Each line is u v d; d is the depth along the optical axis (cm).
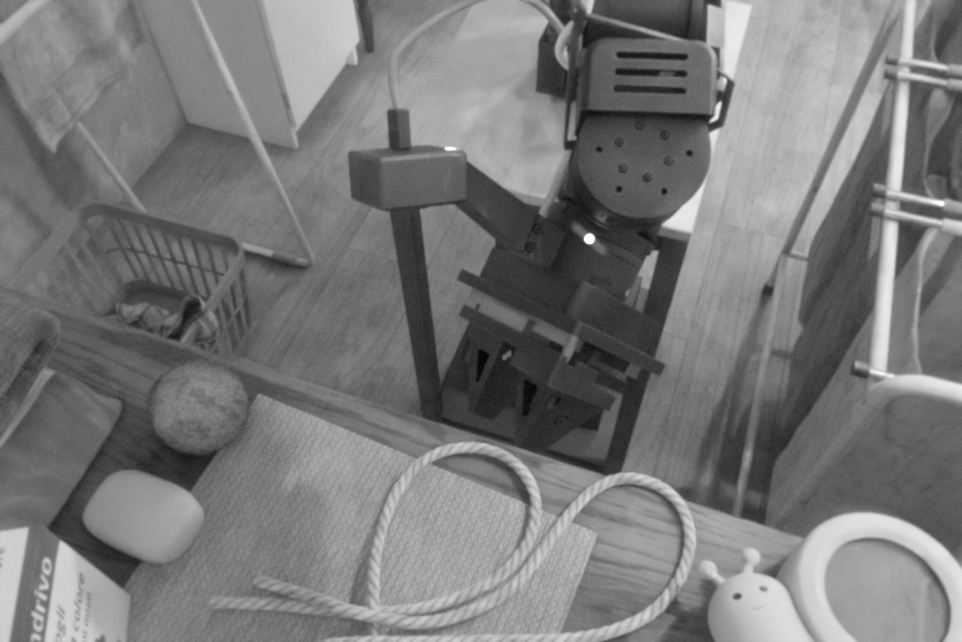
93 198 187.6
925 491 86.7
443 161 34.7
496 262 42.8
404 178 34.1
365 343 170.7
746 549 52.6
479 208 37.0
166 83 200.9
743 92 215.3
